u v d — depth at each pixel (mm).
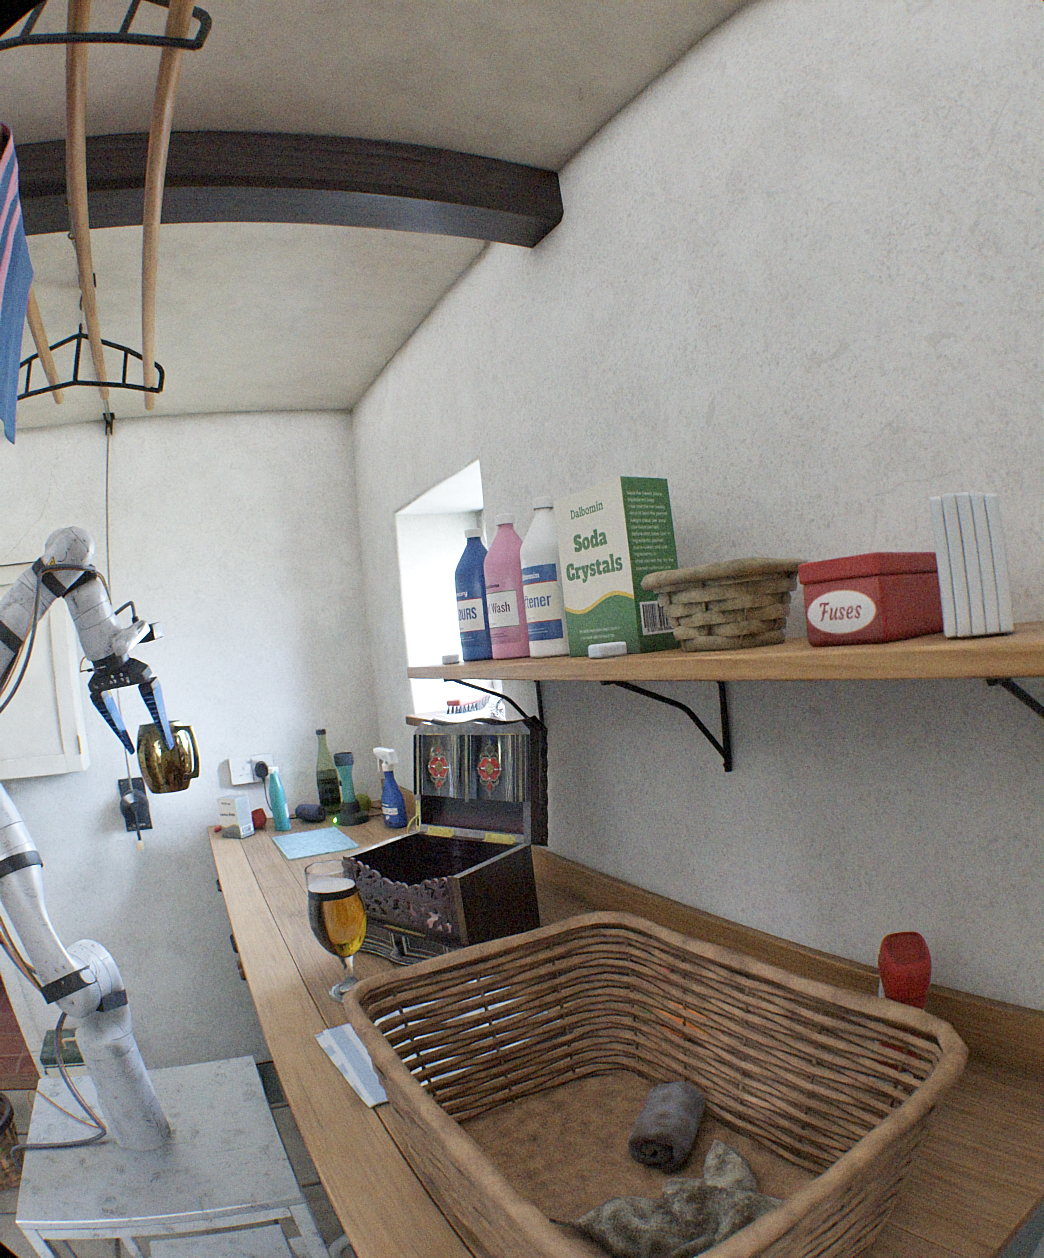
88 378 1615
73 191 603
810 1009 762
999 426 545
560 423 1213
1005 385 530
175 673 2057
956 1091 515
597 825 1233
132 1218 555
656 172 900
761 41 662
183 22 382
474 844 1185
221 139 828
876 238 618
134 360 1596
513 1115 621
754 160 737
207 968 2026
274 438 2237
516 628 1145
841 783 763
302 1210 669
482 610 1259
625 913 709
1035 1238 395
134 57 593
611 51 786
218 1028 2016
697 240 857
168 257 1165
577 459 1179
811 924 808
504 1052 645
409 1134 513
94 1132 725
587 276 1090
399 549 2050
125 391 1778
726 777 936
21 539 1807
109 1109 708
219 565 2141
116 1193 596
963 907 613
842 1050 457
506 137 1003
